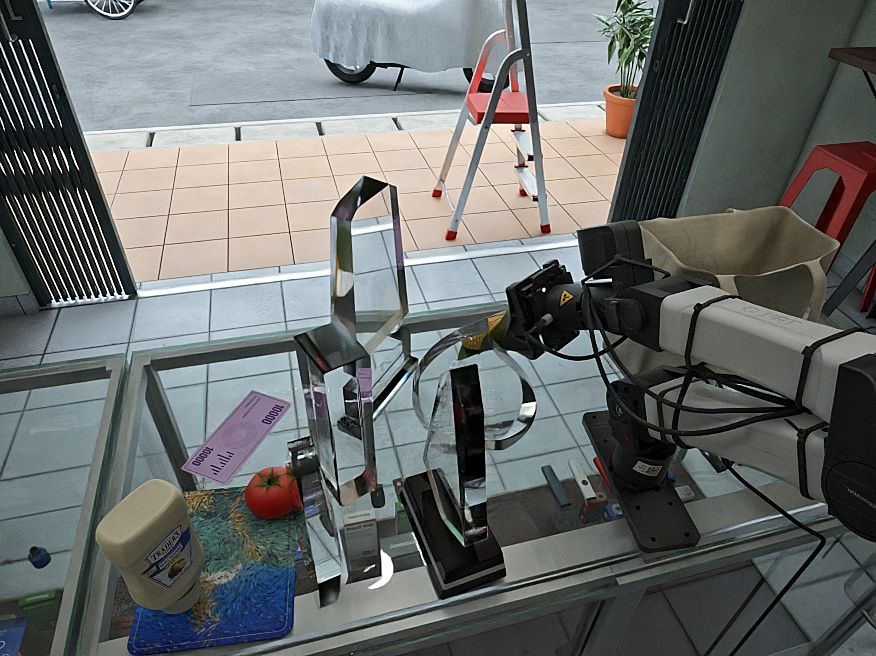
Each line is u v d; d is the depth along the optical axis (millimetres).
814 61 2662
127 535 475
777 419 488
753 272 894
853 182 2256
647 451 649
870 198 2656
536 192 3036
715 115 2701
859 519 408
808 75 2700
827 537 691
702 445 564
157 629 558
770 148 2906
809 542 685
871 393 379
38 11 1854
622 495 684
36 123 2035
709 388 580
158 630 558
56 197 2204
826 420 428
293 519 655
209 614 571
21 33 1863
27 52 1903
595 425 767
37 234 2269
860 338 433
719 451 545
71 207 2242
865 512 403
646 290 577
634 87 4167
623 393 644
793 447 465
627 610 673
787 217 826
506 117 2753
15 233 2245
